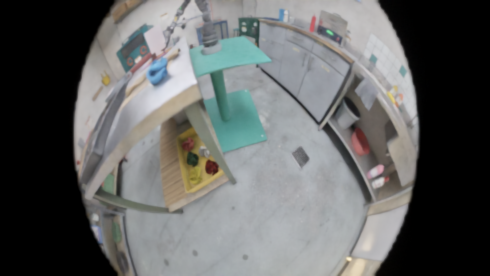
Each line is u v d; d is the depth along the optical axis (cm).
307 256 50.6
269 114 128.8
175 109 16.4
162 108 14.4
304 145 105.9
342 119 82.0
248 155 103.1
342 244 45.1
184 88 15.2
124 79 25.4
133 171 88.6
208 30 50.7
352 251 34.5
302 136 111.7
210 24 48.4
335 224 59.4
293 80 123.0
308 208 73.8
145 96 16.5
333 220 62.2
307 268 43.8
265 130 117.1
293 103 139.2
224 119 121.6
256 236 66.6
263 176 92.3
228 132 115.5
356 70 43.3
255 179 91.3
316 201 75.6
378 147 58.8
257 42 153.6
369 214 44.3
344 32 42.3
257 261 54.8
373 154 66.5
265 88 156.4
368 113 67.9
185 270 44.1
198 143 85.4
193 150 82.2
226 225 71.6
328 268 36.3
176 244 56.9
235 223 72.6
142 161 97.7
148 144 111.7
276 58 131.3
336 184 79.9
